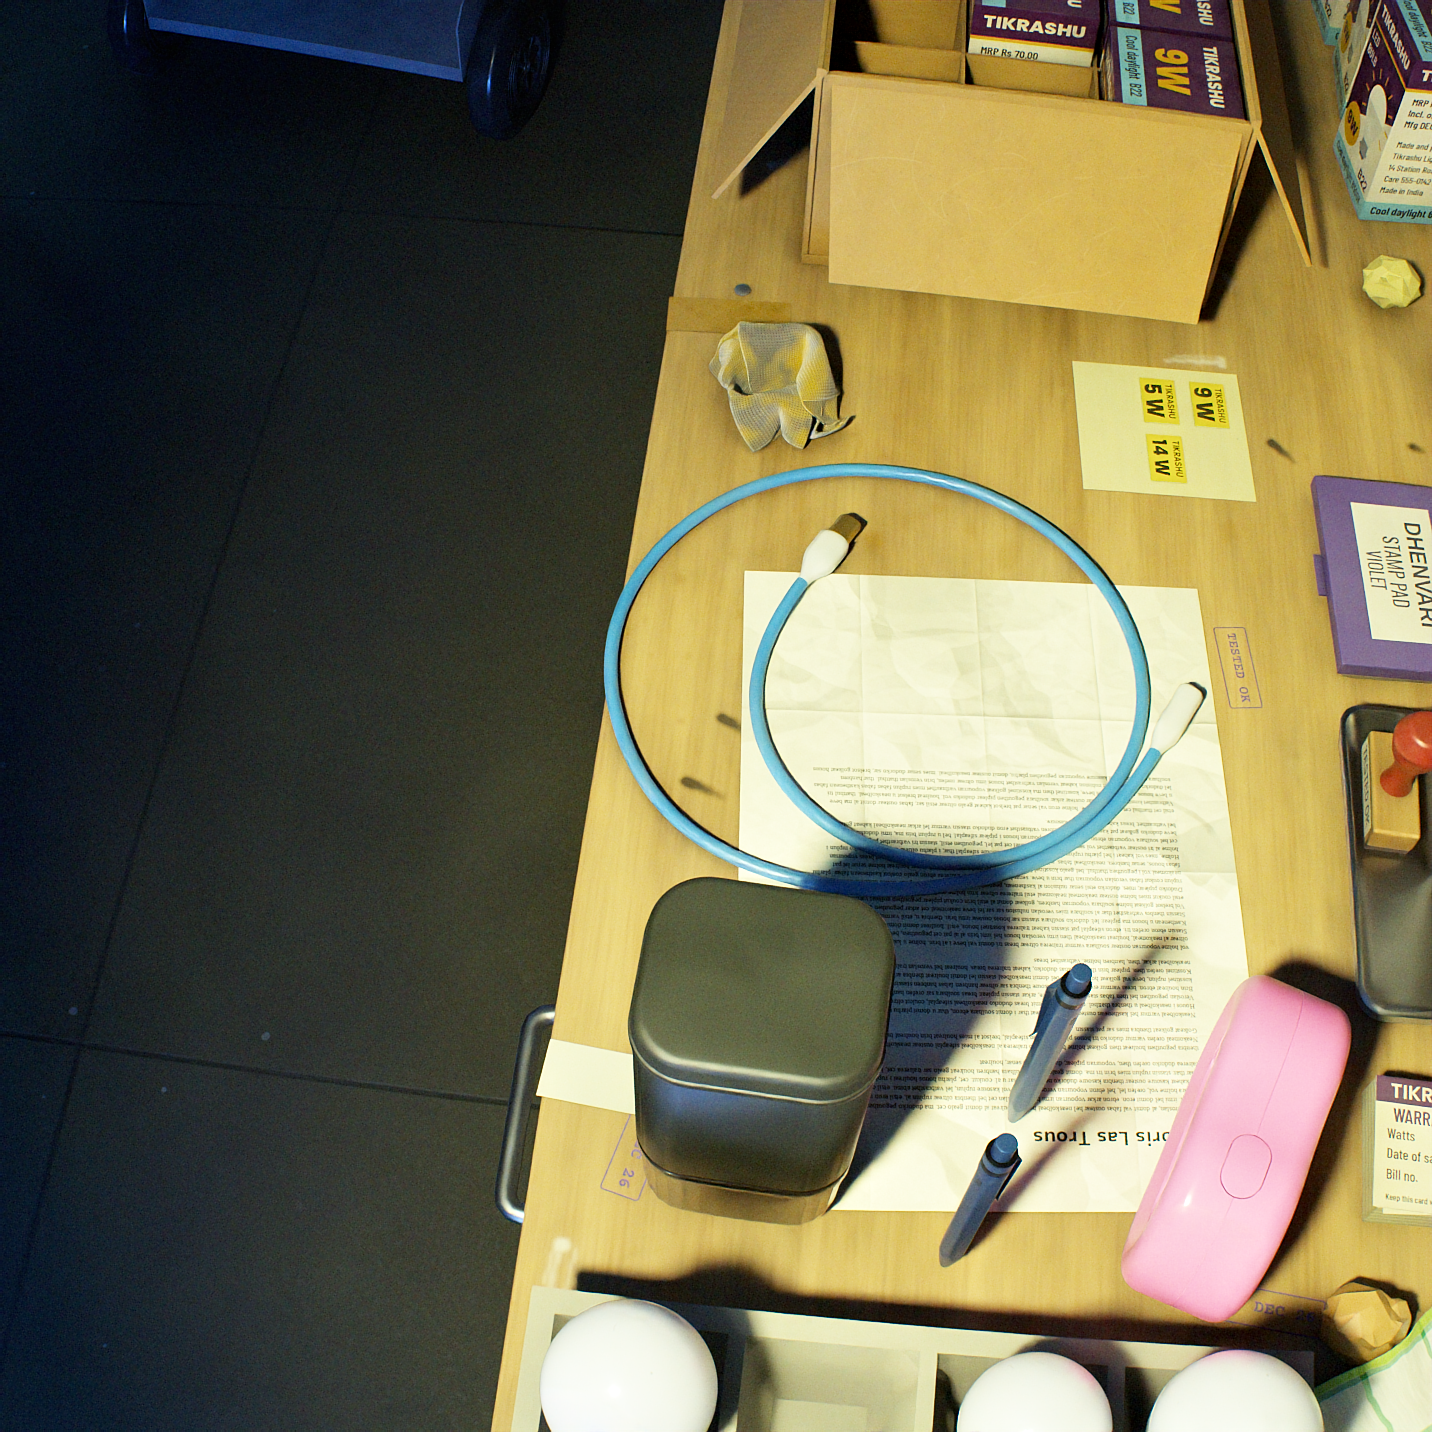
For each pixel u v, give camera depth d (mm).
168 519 1859
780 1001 552
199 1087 1535
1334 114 1039
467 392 1957
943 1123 704
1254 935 751
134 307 2022
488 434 1926
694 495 866
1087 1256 677
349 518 1864
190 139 2179
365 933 1618
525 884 1648
